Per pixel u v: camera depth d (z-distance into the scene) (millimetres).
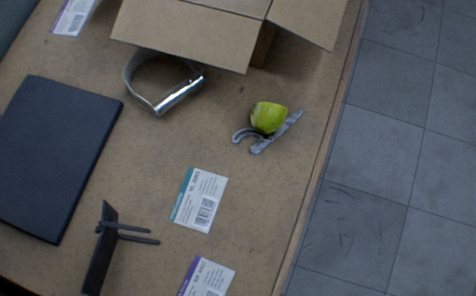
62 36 899
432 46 1859
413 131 1712
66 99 819
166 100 793
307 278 1521
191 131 807
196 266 718
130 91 821
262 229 738
